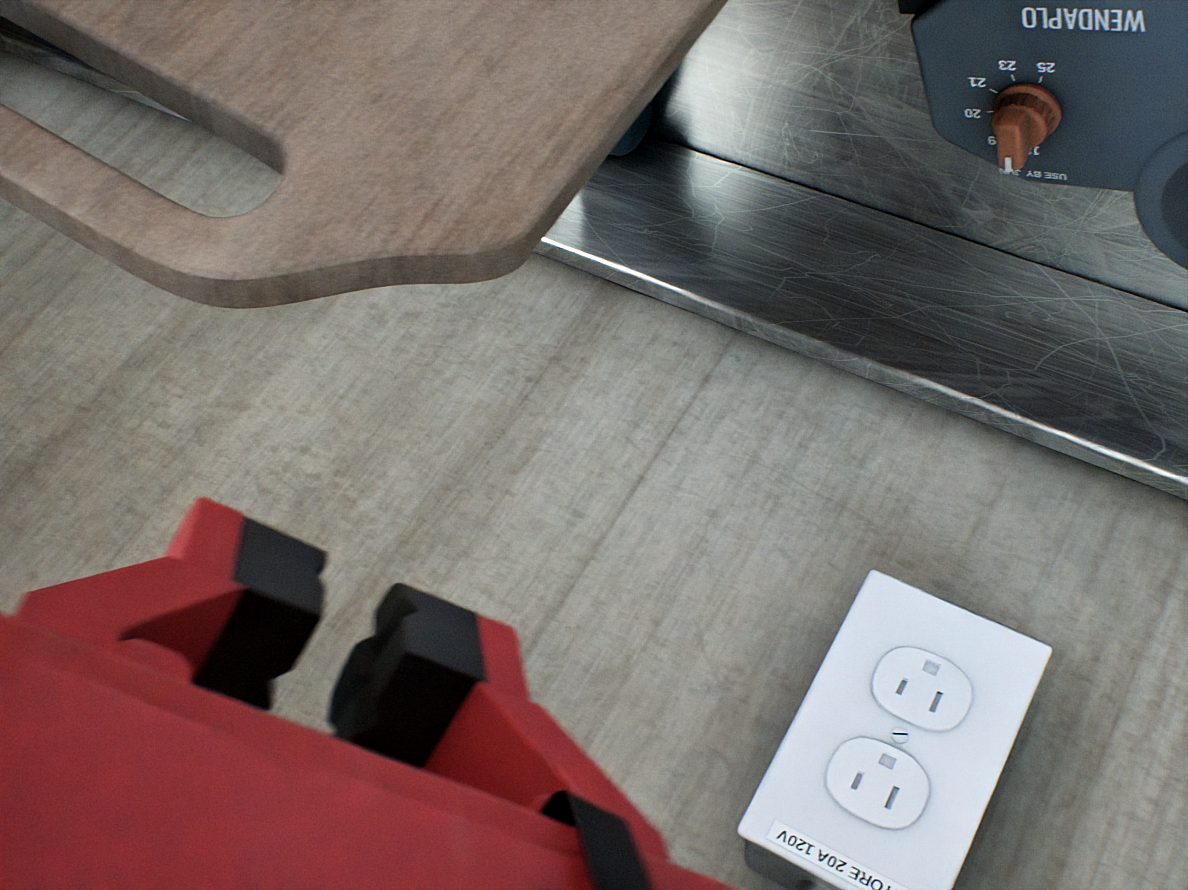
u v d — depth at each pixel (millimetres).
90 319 656
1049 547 533
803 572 537
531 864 88
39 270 679
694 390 595
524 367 612
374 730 128
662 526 556
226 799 77
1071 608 517
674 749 499
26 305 666
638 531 556
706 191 640
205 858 72
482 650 133
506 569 551
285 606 121
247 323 644
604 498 567
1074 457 555
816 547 543
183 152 720
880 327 582
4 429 621
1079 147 475
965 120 492
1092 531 535
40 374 638
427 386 611
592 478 573
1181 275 558
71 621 97
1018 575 527
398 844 82
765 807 432
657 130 663
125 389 628
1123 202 544
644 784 493
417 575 554
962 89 481
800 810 430
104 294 665
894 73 554
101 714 78
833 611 526
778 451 572
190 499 587
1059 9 435
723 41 591
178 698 84
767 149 632
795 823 428
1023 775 481
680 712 508
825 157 615
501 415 597
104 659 84
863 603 470
